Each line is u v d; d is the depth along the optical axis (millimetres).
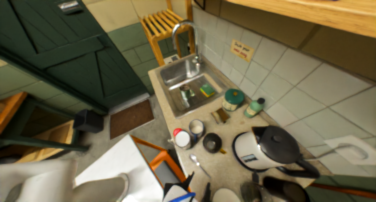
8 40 892
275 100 465
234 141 509
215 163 483
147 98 1950
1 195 215
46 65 1099
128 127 1651
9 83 1028
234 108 589
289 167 440
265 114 545
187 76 1070
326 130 341
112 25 1044
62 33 996
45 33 951
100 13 950
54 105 1369
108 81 1537
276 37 366
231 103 550
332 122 319
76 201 287
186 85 696
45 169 267
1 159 1253
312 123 369
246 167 443
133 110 1832
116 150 577
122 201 447
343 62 260
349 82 257
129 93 1843
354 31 127
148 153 1390
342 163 341
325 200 465
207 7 619
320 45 282
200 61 836
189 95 696
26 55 988
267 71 438
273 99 470
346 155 298
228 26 527
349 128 291
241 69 569
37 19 878
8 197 1310
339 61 265
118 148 582
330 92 295
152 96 1970
